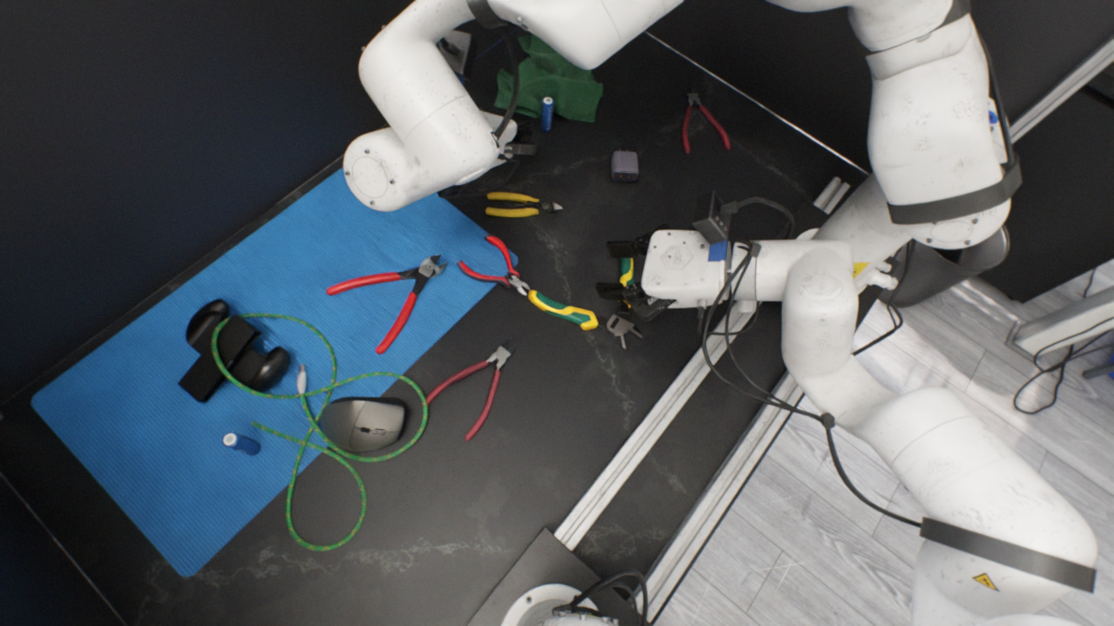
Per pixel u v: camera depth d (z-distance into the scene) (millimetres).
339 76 789
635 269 855
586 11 417
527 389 763
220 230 796
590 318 797
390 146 494
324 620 632
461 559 669
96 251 667
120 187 641
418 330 782
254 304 778
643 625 575
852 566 1431
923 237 576
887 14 461
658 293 680
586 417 753
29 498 657
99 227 651
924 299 1695
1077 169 1414
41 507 655
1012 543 387
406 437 723
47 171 570
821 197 905
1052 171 1455
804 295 559
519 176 909
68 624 547
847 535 1461
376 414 675
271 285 791
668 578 652
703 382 788
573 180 915
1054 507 391
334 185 869
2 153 529
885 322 1737
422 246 838
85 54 531
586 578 639
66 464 676
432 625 638
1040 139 1421
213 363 707
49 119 542
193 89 635
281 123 761
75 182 598
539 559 643
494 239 838
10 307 628
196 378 705
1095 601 1445
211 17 601
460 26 922
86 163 595
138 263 724
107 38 537
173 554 644
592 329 808
